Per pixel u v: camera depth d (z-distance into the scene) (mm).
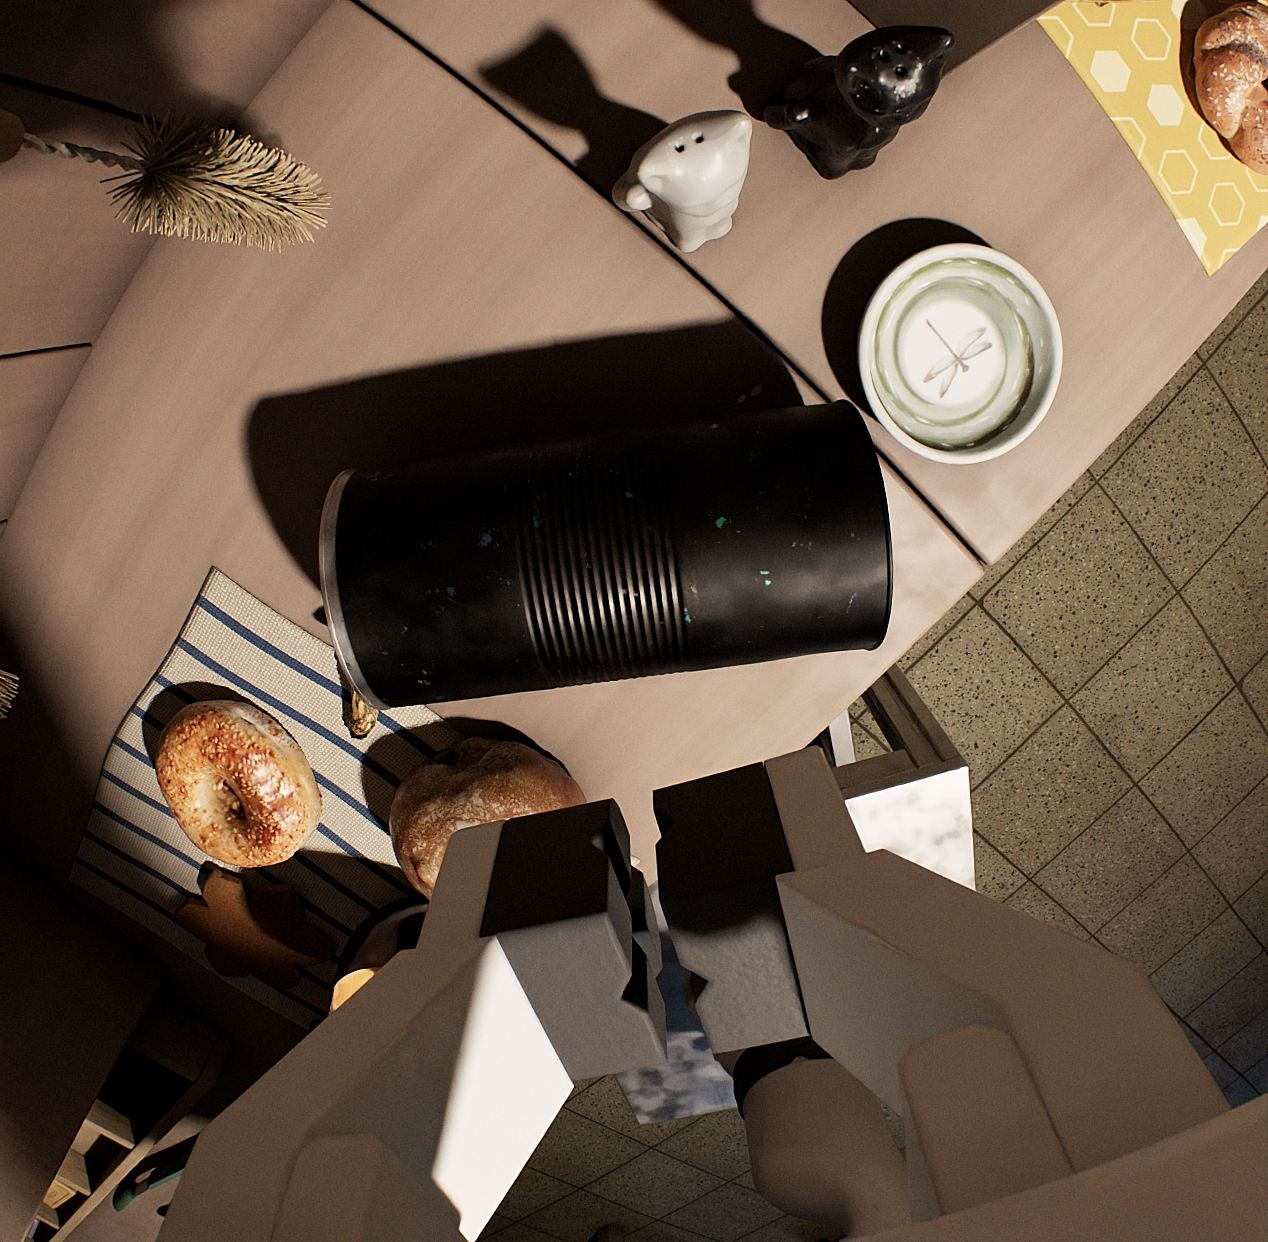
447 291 328
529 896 57
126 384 335
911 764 670
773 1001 58
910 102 215
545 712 405
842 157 280
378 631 279
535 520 275
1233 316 1142
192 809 385
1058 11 279
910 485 376
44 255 240
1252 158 286
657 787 423
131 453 348
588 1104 1810
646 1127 1853
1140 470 1248
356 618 277
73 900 454
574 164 310
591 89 297
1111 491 1262
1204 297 329
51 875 446
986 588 1325
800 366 345
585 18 284
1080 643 1369
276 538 367
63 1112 344
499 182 311
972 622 1348
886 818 659
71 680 392
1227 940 1705
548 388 346
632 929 67
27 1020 368
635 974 61
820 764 63
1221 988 1780
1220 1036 1871
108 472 350
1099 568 1315
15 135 111
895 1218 436
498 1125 53
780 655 305
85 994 412
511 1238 2095
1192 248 320
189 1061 460
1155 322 335
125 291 318
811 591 278
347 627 278
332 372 339
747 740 414
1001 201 315
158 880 444
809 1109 535
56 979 403
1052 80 293
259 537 366
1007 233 321
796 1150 508
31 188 206
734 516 272
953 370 336
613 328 336
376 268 323
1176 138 299
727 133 212
